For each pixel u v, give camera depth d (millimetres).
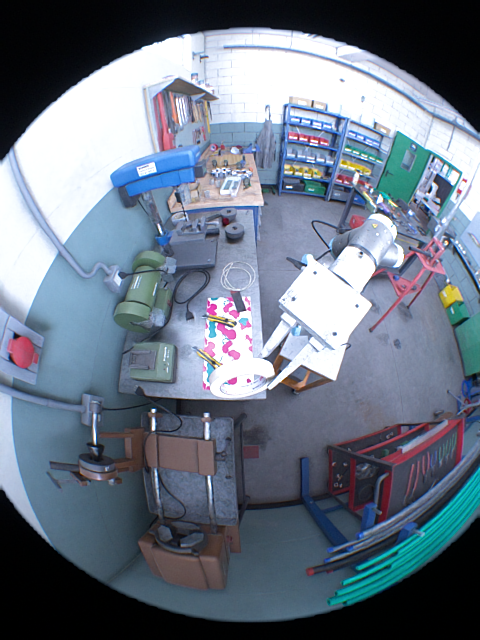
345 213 2019
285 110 1454
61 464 180
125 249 696
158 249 964
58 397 306
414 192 2235
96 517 209
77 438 333
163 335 732
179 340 724
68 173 225
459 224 1328
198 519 465
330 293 254
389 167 1924
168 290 768
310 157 2082
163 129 583
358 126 1445
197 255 890
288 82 897
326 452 1216
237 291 821
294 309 271
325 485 1076
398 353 1586
